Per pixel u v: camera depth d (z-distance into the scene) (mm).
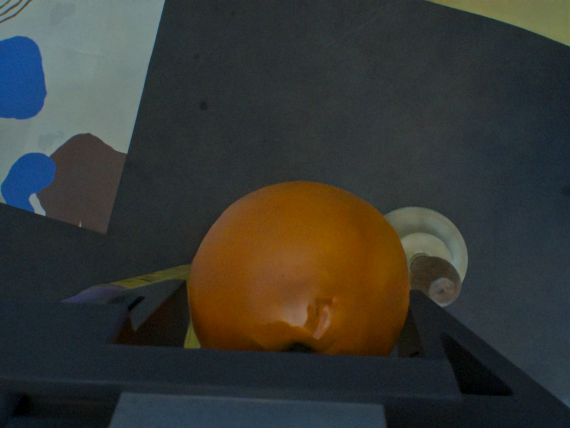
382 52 381
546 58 359
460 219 367
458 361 113
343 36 388
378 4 383
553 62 358
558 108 356
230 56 405
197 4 412
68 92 432
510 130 362
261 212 109
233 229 109
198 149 408
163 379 70
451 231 359
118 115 422
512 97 362
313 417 68
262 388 69
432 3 375
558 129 356
